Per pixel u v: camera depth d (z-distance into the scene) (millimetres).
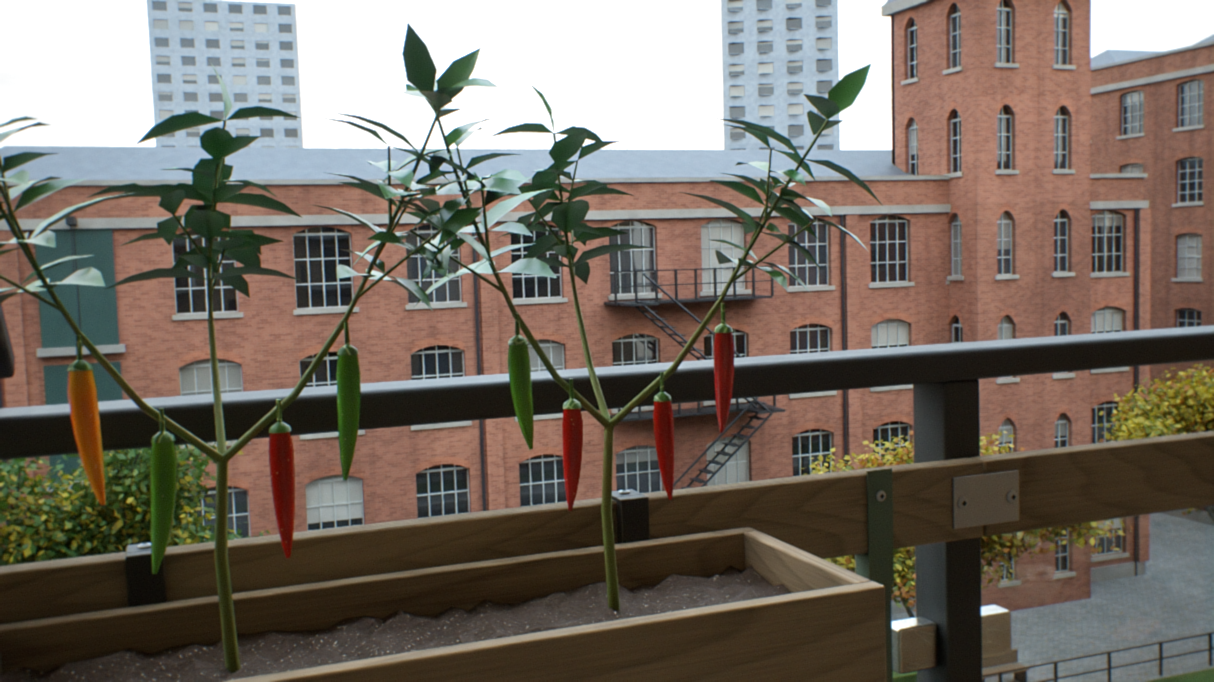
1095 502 1100
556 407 926
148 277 774
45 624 756
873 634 776
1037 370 1097
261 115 827
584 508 914
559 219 871
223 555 731
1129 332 1187
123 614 772
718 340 809
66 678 743
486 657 680
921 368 1050
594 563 891
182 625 786
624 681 712
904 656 1082
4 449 786
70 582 783
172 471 697
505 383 911
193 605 788
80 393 661
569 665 699
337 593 822
